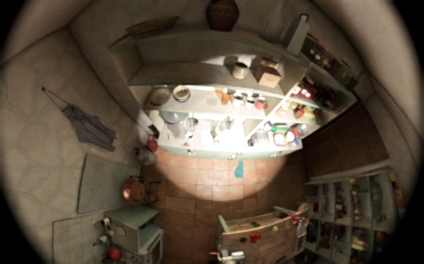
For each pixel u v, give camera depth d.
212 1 0.213
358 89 0.389
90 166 0.559
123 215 0.690
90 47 0.364
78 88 0.437
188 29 0.342
